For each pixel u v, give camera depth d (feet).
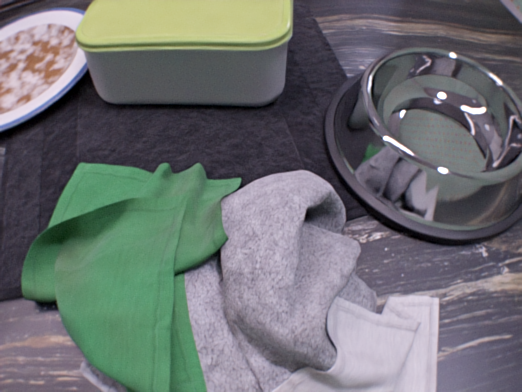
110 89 1.579
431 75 1.632
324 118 1.630
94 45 1.396
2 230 1.371
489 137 1.533
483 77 1.541
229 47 1.393
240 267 1.058
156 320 1.058
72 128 1.618
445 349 1.169
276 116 1.635
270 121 1.621
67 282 1.163
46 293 1.198
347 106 1.501
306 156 1.531
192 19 1.437
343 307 1.147
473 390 1.095
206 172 1.496
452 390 1.101
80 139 1.586
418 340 1.177
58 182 1.479
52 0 2.207
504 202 1.313
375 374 1.045
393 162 1.314
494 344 1.167
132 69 1.496
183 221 1.230
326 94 1.700
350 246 1.180
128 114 1.651
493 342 1.170
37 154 1.551
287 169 1.501
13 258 1.314
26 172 1.506
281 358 1.053
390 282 1.289
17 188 1.467
